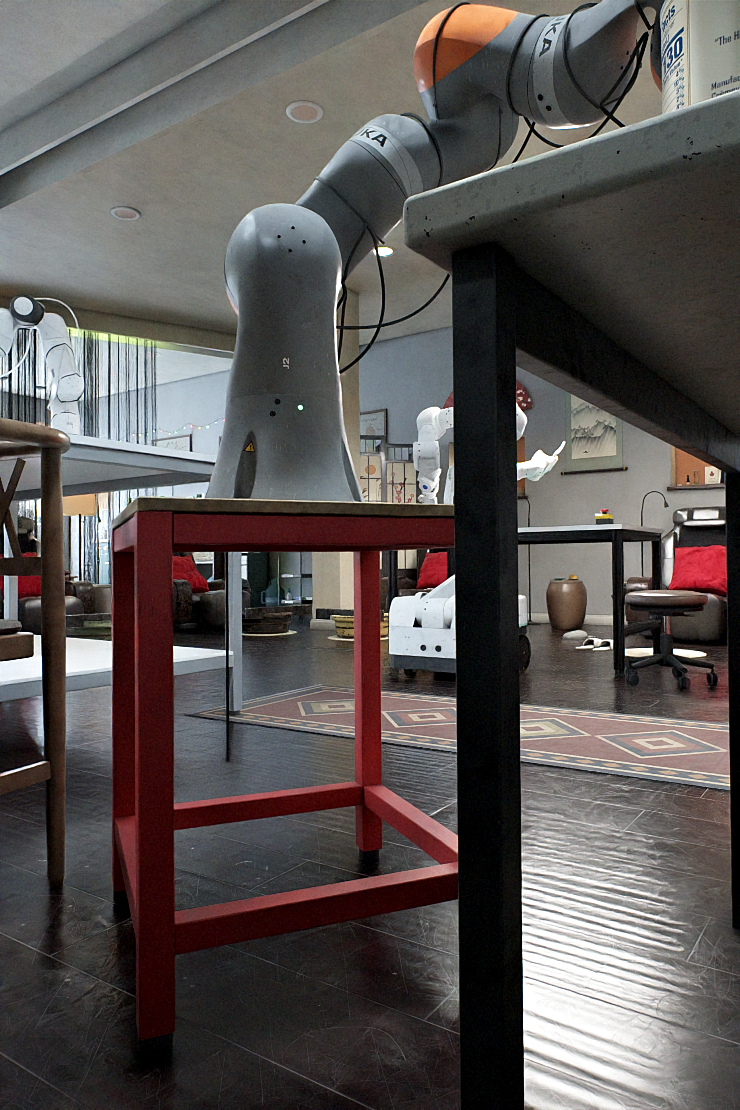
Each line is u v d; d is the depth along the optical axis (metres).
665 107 0.410
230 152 4.371
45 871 1.347
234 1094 0.773
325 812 1.657
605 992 0.951
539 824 1.569
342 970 1.009
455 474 0.437
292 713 2.761
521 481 7.327
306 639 5.601
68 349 3.079
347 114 4.013
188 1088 0.783
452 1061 0.822
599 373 0.583
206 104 3.651
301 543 0.910
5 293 6.574
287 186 4.767
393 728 2.491
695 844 1.450
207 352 7.897
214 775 1.960
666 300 0.525
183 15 3.325
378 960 1.033
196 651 2.721
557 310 0.513
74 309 6.950
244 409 1.062
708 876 1.301
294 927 0.898
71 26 2.961
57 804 1.267
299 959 1.038
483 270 0.428
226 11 3.229
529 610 6.848
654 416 0.714
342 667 4.032
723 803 1.695
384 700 3.011
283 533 0.901
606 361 0.598
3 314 3.034
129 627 1.224
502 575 0.426
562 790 1.803
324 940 1.090
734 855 1.115
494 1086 0.421
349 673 3.804
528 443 7.120
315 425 1.061
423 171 1.137
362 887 0.939
